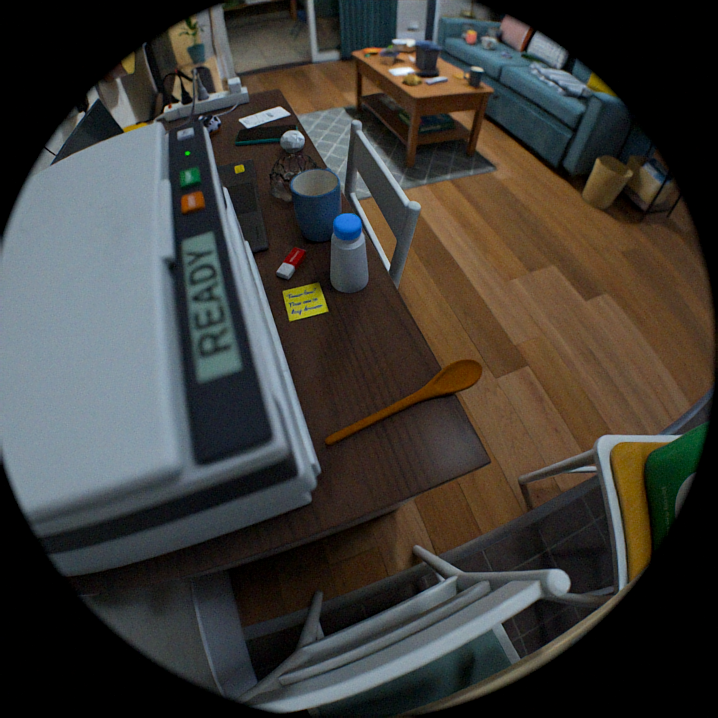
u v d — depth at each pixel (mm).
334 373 424
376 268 519
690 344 1276
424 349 440
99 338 162
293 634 825
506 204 1773
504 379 1219
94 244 203
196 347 170
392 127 1987
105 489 125
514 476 1037
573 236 1636
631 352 1264
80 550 192
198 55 1836
